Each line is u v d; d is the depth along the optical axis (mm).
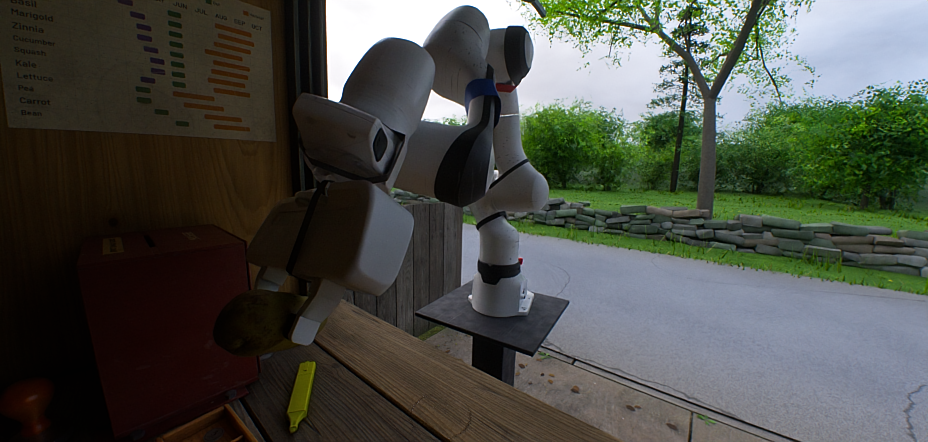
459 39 478
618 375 1807
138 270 333
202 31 522
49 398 316
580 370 1852
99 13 422
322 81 672
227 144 576
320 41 657
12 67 366
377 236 206
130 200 480
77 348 447
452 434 368
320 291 217
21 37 367
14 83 369
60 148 412
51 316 422
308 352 530
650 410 1523
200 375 390
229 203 591
